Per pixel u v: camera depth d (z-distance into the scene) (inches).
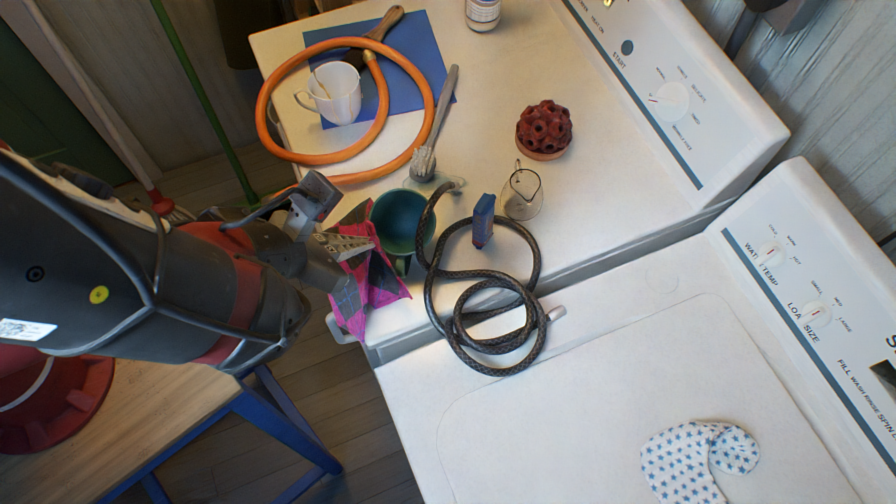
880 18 30.17
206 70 71.83
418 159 38.93
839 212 31.02
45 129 70.50
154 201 68.79
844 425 32.14
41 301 11.11
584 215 38.45
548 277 37.35
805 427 32.43
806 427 32.43
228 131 81.70
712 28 41.28
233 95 76.73
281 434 42.98
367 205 37.28
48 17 59.06
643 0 38.60
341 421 68.67
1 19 57.60
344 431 68.19
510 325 35.21
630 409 32.85
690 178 37.96
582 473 31.41
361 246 31.43
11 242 10.29
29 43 59.78
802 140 37.52
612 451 31.89
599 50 42.58
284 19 66.13
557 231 37.94
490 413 32.76
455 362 34.25
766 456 31.77
